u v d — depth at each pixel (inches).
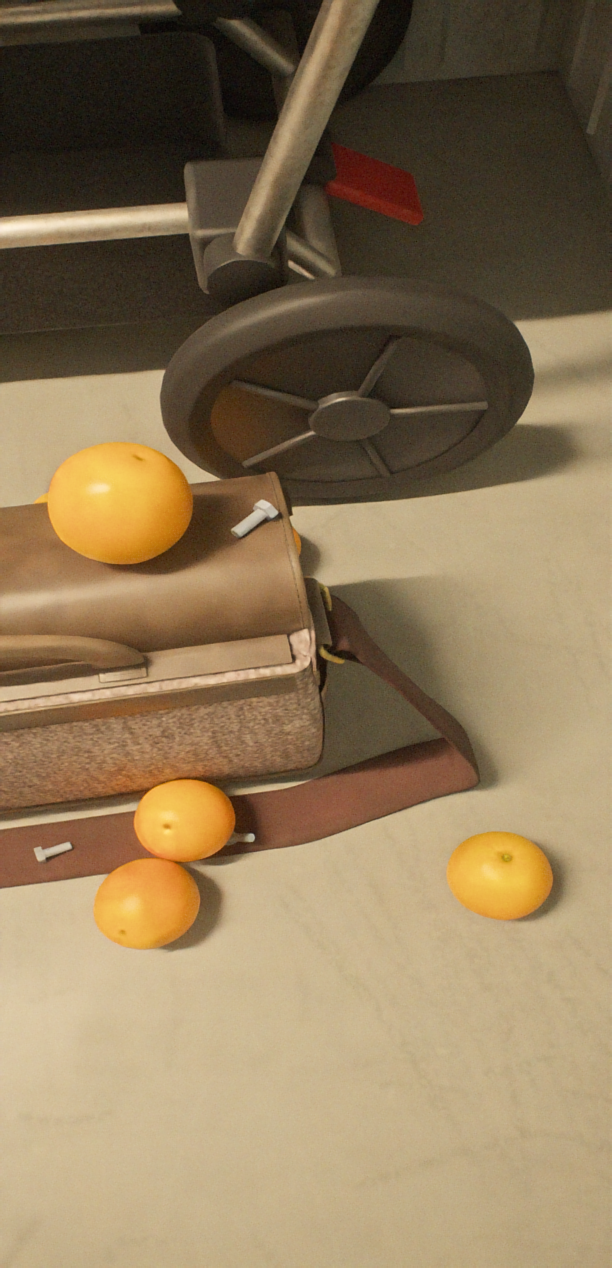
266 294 24.72
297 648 20.32
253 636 20.12
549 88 43.44
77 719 20.88
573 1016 25.36
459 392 28.10
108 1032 25.56
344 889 27.10
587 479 33.36
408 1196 23.58
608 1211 23.30
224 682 20.16
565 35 42.42
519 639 30.57
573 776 28.41
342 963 26.17
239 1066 25.07
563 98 43.08
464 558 32.04
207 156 36.82
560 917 26.54
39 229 27.71
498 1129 24.19
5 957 26.55
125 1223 23.52
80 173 36.61
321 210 32.19
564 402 34.98
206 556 19.51
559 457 33.84
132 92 35.32
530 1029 25.24
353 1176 23.82
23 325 32.56
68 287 31.09
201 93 35.43
